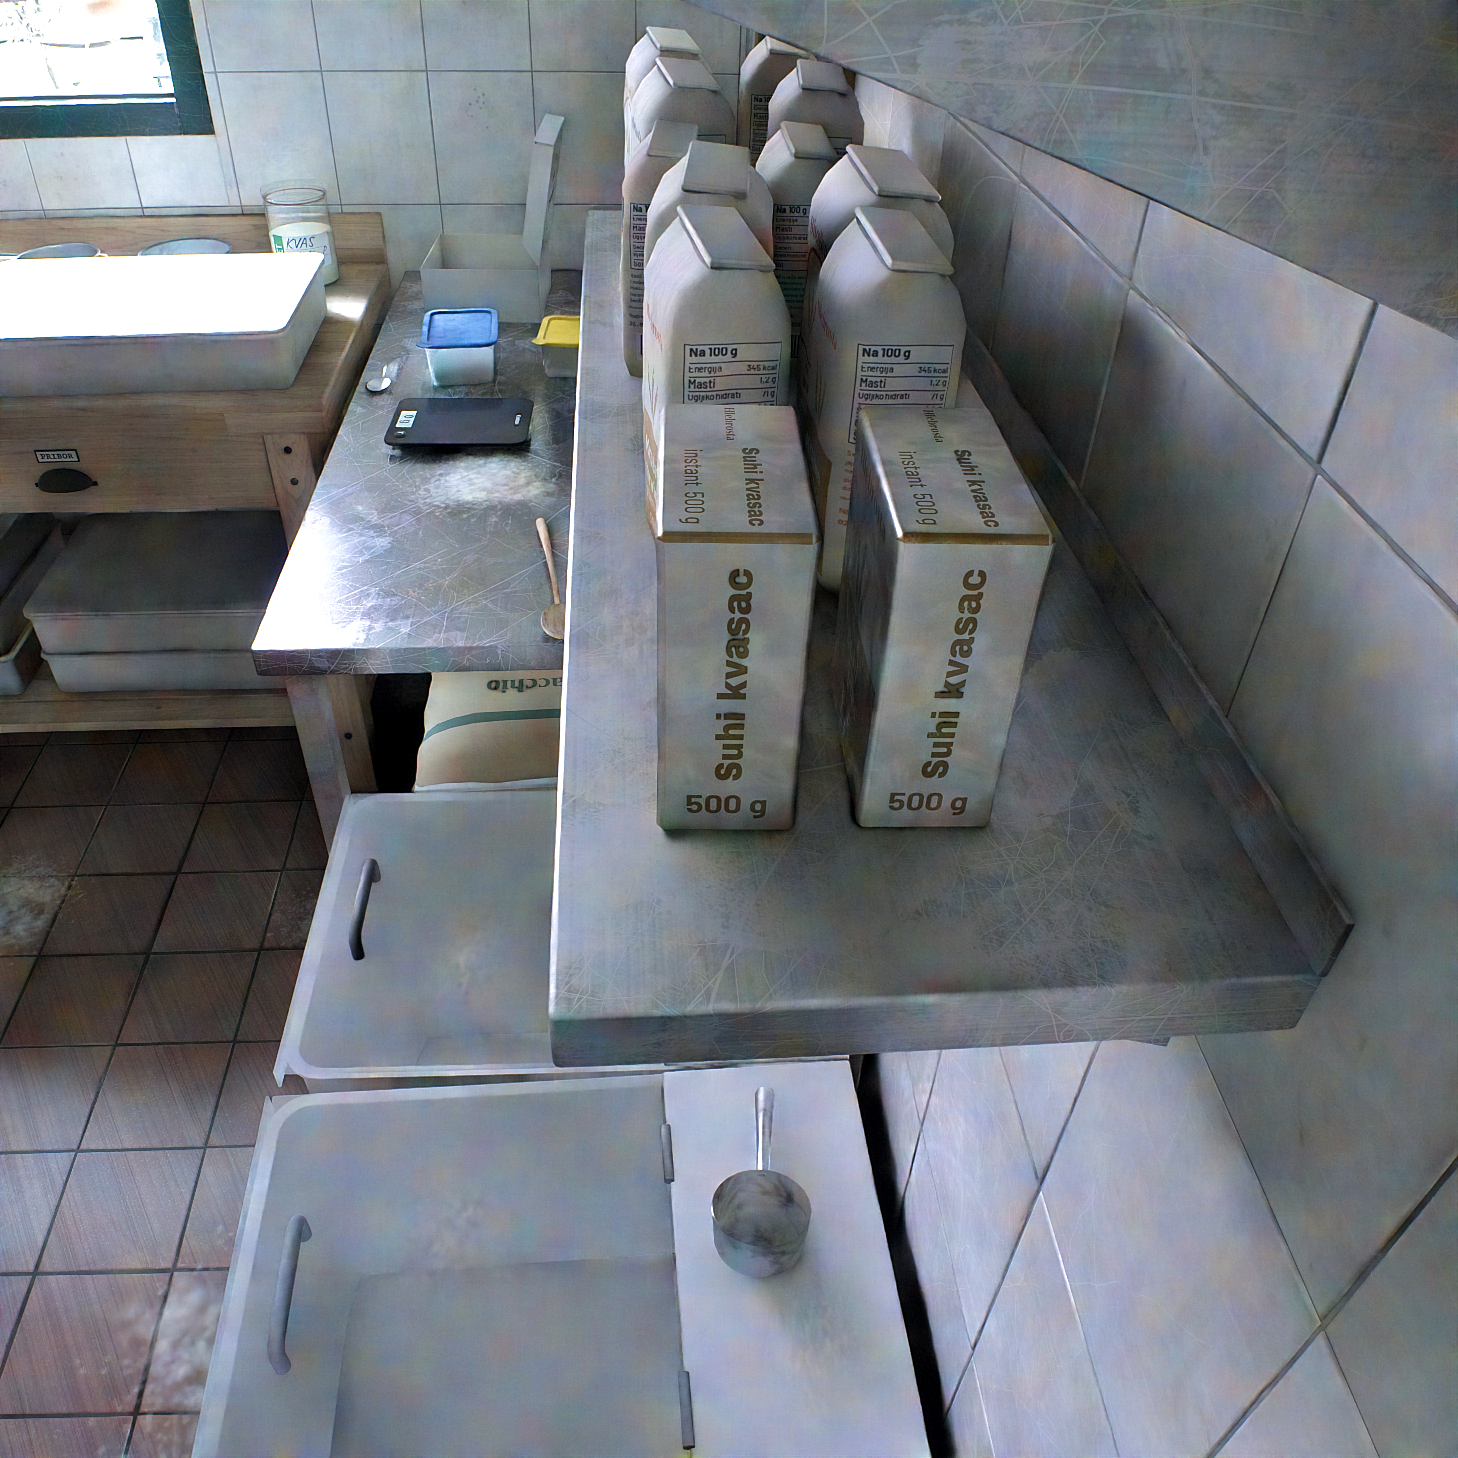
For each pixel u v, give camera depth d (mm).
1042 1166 747
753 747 441
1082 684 555
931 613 408
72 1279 1672
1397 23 280
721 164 641
